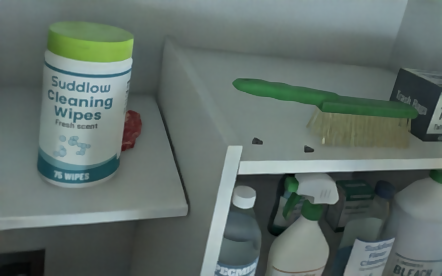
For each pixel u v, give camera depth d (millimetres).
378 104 545
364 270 684
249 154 450
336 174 1172
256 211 929
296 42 962
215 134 460
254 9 889
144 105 795
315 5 947
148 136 678
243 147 463
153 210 503
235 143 426
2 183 484
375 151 537
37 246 883
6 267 851
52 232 886
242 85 467
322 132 518
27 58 745
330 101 511
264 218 910
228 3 861
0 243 848
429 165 560
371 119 545
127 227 957
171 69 738
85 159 494
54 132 479
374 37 1049
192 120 562
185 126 597
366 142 560
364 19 1017
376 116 543
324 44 996
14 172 509
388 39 1070
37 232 872
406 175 1000
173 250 597
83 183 504
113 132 511
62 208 466
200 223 483
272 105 620
